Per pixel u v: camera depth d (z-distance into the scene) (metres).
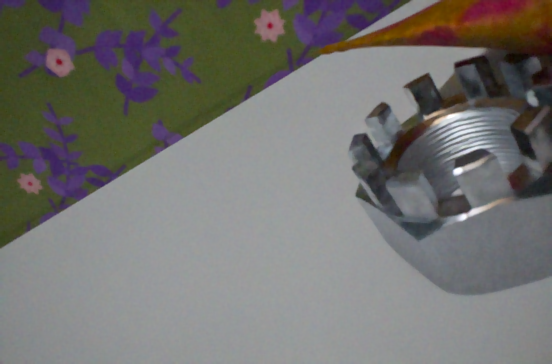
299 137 0.210
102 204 0.316
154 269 0.193
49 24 0.285
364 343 0.103
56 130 0.327
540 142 0.078
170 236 0.209
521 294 0.090
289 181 0.183
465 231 0.085
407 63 0.203
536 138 0.077
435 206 0.087
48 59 0.298
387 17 0.268
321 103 0.226
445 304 0.098
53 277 0.259
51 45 0.292
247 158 0.227
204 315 0.147
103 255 0.240
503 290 0.093
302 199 0.166
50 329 0.207
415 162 0.115
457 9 0.090
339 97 0.218
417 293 0.105
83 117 0.320
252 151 0.230
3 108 0.319
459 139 0.115
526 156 0.082
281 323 0.123
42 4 0.278
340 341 0.107
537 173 0.081
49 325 0.211
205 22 0.279
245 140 0.248
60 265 0.268
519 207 0.080
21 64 0.300
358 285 0.118
